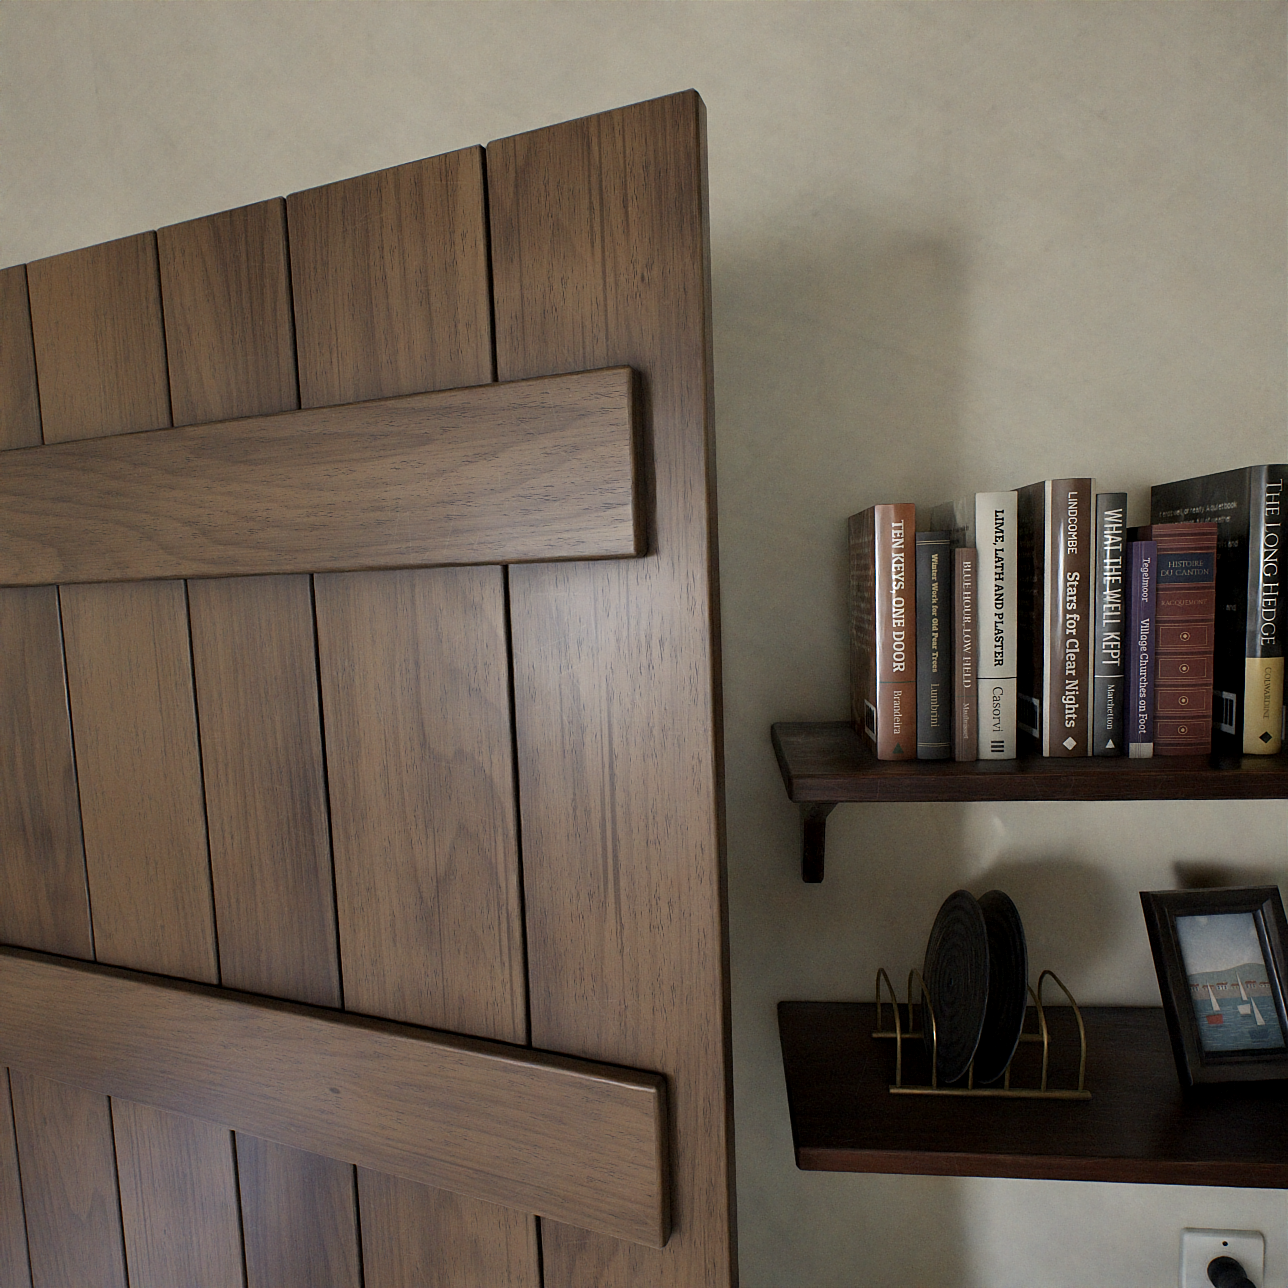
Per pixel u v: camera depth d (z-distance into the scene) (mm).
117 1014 786
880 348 843
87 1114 849
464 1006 661
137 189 907
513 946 639
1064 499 658
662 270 543
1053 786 631
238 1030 729
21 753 830
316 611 676
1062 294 820
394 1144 676
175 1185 810
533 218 573
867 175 828
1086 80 800
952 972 776
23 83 908
